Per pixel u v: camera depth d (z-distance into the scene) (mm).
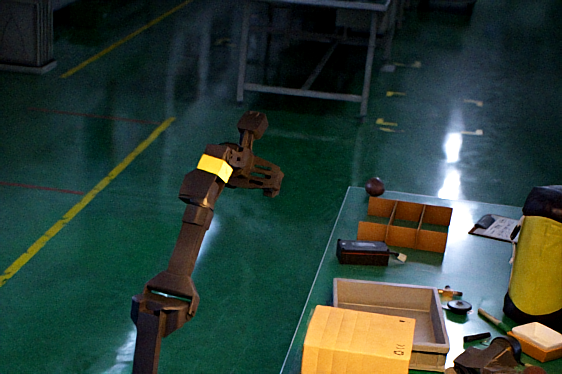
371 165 6819
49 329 4459
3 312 4579
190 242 2027
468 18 12151
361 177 6581
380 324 2262
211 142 7074
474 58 10109
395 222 3465
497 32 11444
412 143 7337
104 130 7182
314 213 5940
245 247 5420
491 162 7037
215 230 5612
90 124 7293
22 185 6074
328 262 3123
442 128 7742
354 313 2304
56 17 10315
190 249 2024
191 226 2034
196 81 8608
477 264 3177
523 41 11056
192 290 2000
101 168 6440
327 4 7381
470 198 6338
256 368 4256
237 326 4590
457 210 3608
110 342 4385
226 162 2045
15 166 6378
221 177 2040
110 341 4393
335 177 6550
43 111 7522
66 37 9876
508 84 9182
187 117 7603
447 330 2753
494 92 8878
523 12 12776
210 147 2051
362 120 7774
